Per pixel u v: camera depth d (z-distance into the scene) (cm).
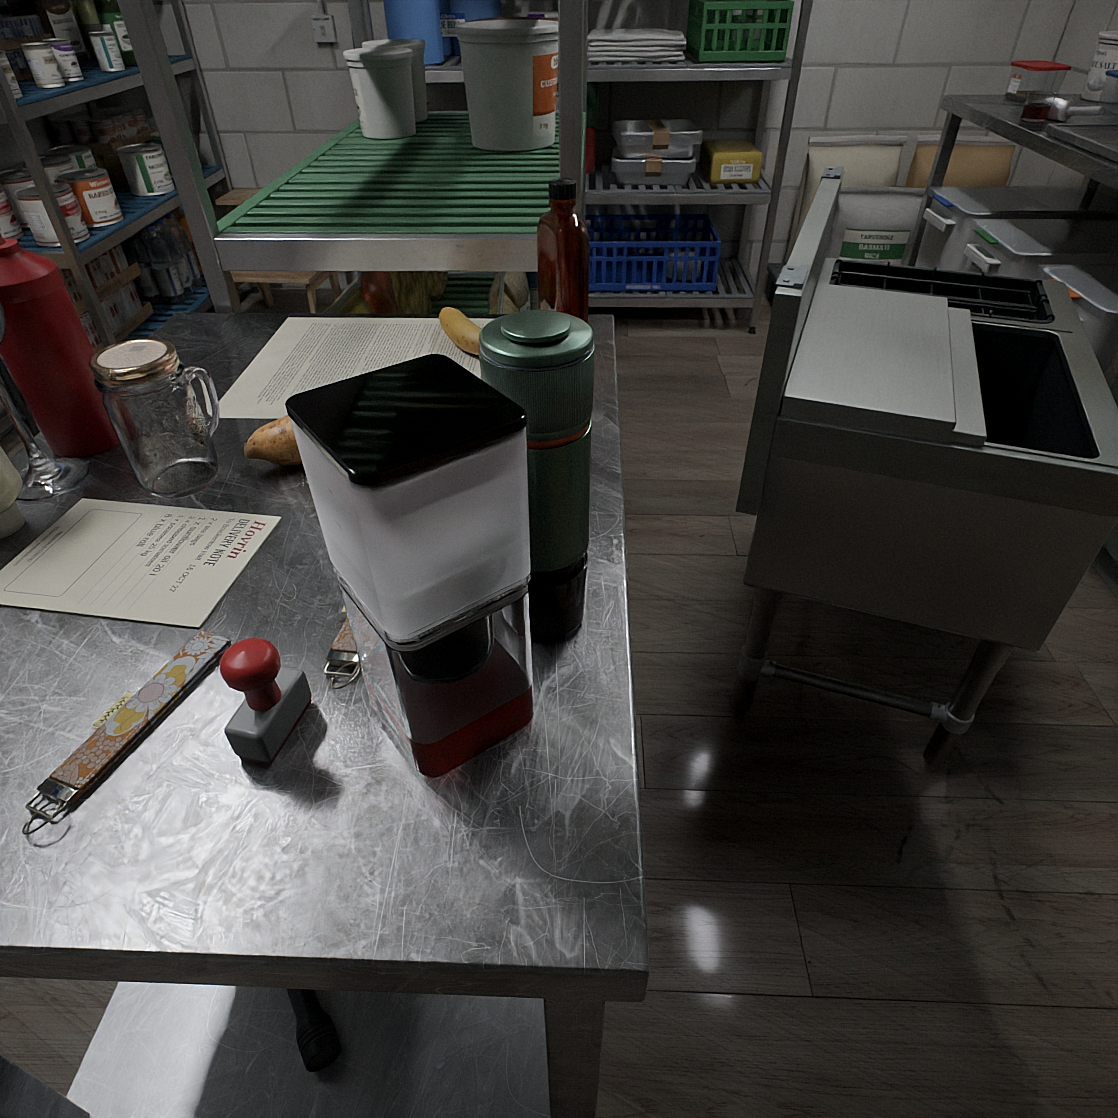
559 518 49.1
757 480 114.6
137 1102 85.5
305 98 305.8
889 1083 106.0
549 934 40.0
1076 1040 109.9
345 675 53.8
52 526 68.6
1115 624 176.6
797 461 110.6
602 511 69.9
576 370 42.9
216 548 65.8
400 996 93.8
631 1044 110.2
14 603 60.5
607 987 39.5
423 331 103.2
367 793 46.8
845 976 117.1
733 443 242.5
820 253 125.6
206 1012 92.6
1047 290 144.9
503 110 141.7
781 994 115.2
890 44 286.2
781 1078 106.7
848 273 158.3
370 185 127.4
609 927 40.3
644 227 333.1
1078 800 140.6
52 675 54.8
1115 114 214.4
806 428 106.5
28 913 41.2
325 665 54.5
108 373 63.4
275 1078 87.1
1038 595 109.6
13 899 41.8
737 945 120.9
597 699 52.5
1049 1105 103.8
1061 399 119.4
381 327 104.4
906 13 279.9
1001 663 122.7
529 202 117.8
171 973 40.6
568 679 53.9
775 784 144.0
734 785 143.9
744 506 118.4
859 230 280.2
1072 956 119.0
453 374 39.1
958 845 133.8
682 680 164.6
